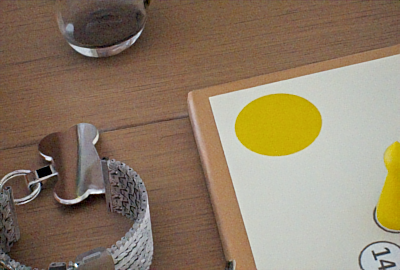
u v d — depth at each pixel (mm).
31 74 605
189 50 607
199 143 529
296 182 498
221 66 593
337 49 593
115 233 506
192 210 512
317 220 478
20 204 522
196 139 538
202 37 615
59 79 599
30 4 659
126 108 574
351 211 480
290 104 540
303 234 473
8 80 603
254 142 521
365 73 552
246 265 463
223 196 496
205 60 598
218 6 636
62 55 616
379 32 601
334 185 494
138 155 545
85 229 510
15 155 555
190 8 638
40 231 512
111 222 511
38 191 527
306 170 503
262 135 524
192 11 635
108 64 605
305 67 561
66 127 567
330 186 493
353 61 561
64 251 500
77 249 500
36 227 514
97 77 597
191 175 530
